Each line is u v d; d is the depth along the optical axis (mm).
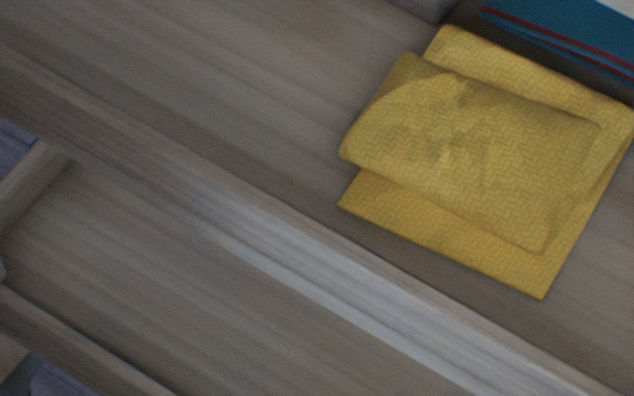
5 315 1023
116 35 819
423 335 712
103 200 1090
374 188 763
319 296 744
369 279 704
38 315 1002
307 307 1044
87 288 1053
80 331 1036
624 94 796
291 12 826
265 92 798
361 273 705
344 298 731
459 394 1009
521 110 764
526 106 766
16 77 768
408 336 721
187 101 796
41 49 814
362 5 828
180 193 753
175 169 738
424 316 699
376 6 827
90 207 1087
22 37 819
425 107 765
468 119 760
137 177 767
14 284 1055
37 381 1242
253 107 793
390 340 734
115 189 1095
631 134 779
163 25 822
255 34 818
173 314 1042
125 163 764
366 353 1026
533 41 812
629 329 724
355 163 761
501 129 756
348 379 1016
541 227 733
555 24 811
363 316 733
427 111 764
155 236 1075
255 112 792
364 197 760
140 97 797
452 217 754
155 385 975
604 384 671
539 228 733
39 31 821
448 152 750
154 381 977
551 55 809
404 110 765
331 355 1025
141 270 1060
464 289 737
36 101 773
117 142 753
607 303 732
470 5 827
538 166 747
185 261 1064
